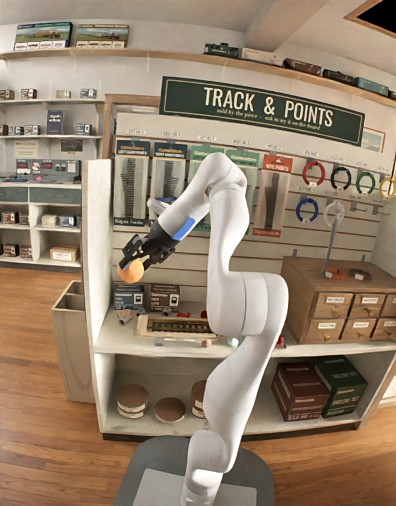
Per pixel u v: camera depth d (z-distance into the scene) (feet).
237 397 1.406
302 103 3.559
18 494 2.612
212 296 1.237
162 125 3.343
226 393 1.424
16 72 7.899
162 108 3.473
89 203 2.506
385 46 6.807
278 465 3.518
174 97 3.435
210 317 1.250
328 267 3.607
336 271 3.588
